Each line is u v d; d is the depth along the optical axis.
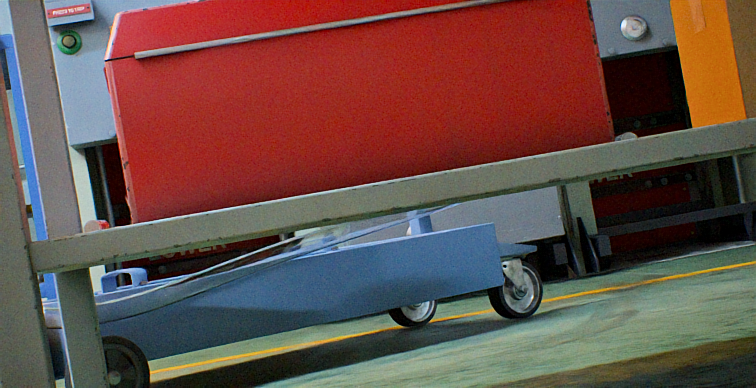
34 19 1.853
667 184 4.704
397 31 1.464
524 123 1.477
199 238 1.282
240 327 2.460
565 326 2.566
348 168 1.452
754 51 1.565
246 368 2.863
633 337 2.190
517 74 1.478
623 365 1.875
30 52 1.851
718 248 4.109
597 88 1.489
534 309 2.906
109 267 4.294
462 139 1.468
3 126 1.264
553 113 1.482
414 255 2.665
